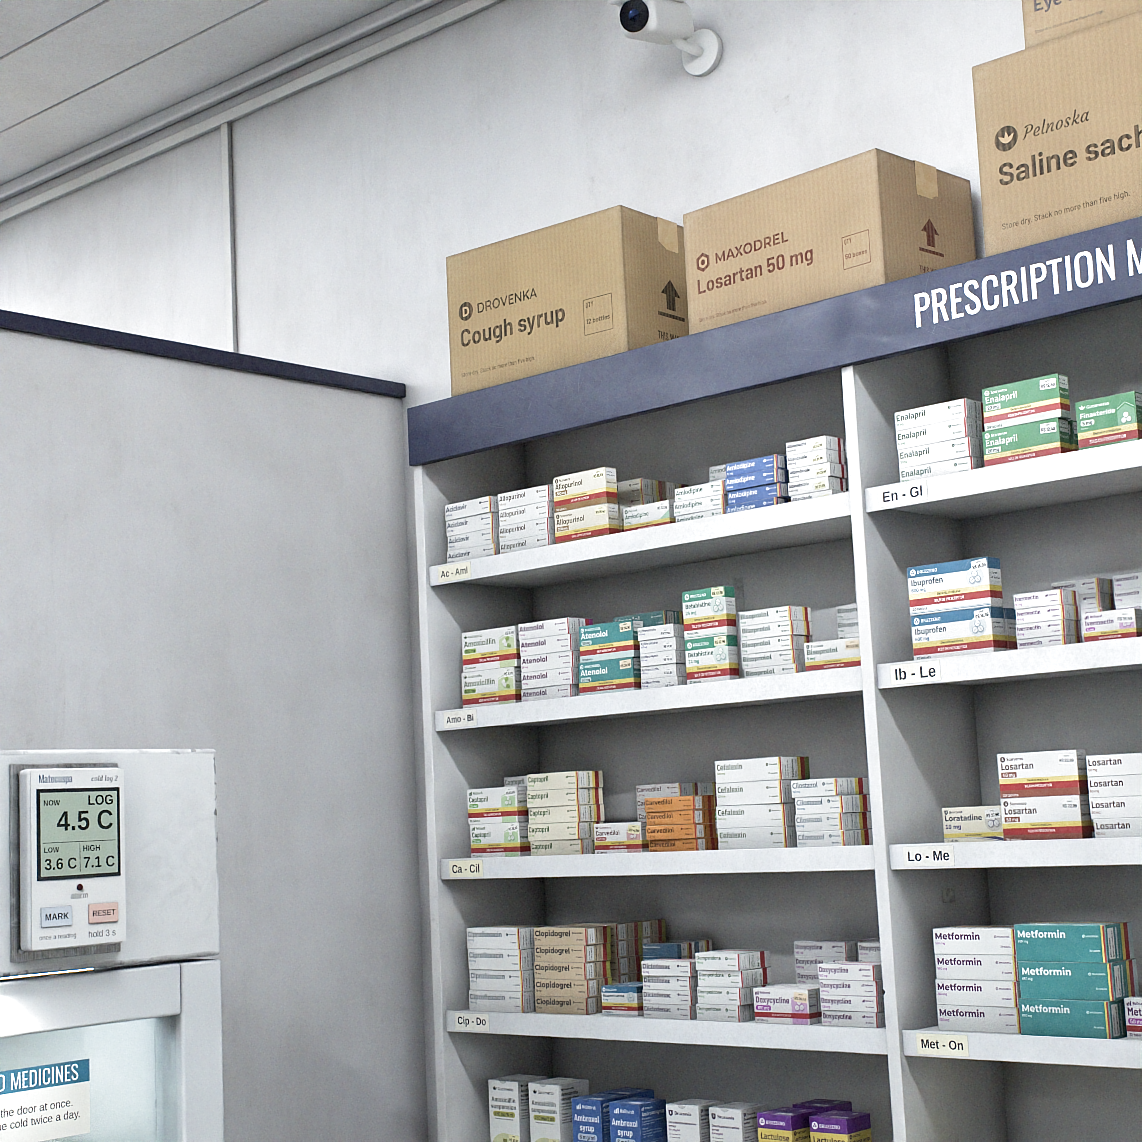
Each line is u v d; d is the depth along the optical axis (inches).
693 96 116.34
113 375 114.94
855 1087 103.69
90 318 158.34
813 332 96.99
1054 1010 87.38
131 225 155.24
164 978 82.87
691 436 114.22
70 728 109.82
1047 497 95.31
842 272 97.09
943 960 92.15
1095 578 92.18
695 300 104.09
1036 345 99.22
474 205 128.58
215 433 120.01
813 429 108.30
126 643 113.29
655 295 109.49
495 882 116.72
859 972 94.88
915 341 92.90
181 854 84.27
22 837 78.10
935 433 93.56
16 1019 77.52
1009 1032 89.53
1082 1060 85.51
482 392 112.72
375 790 126.11
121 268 155.80
